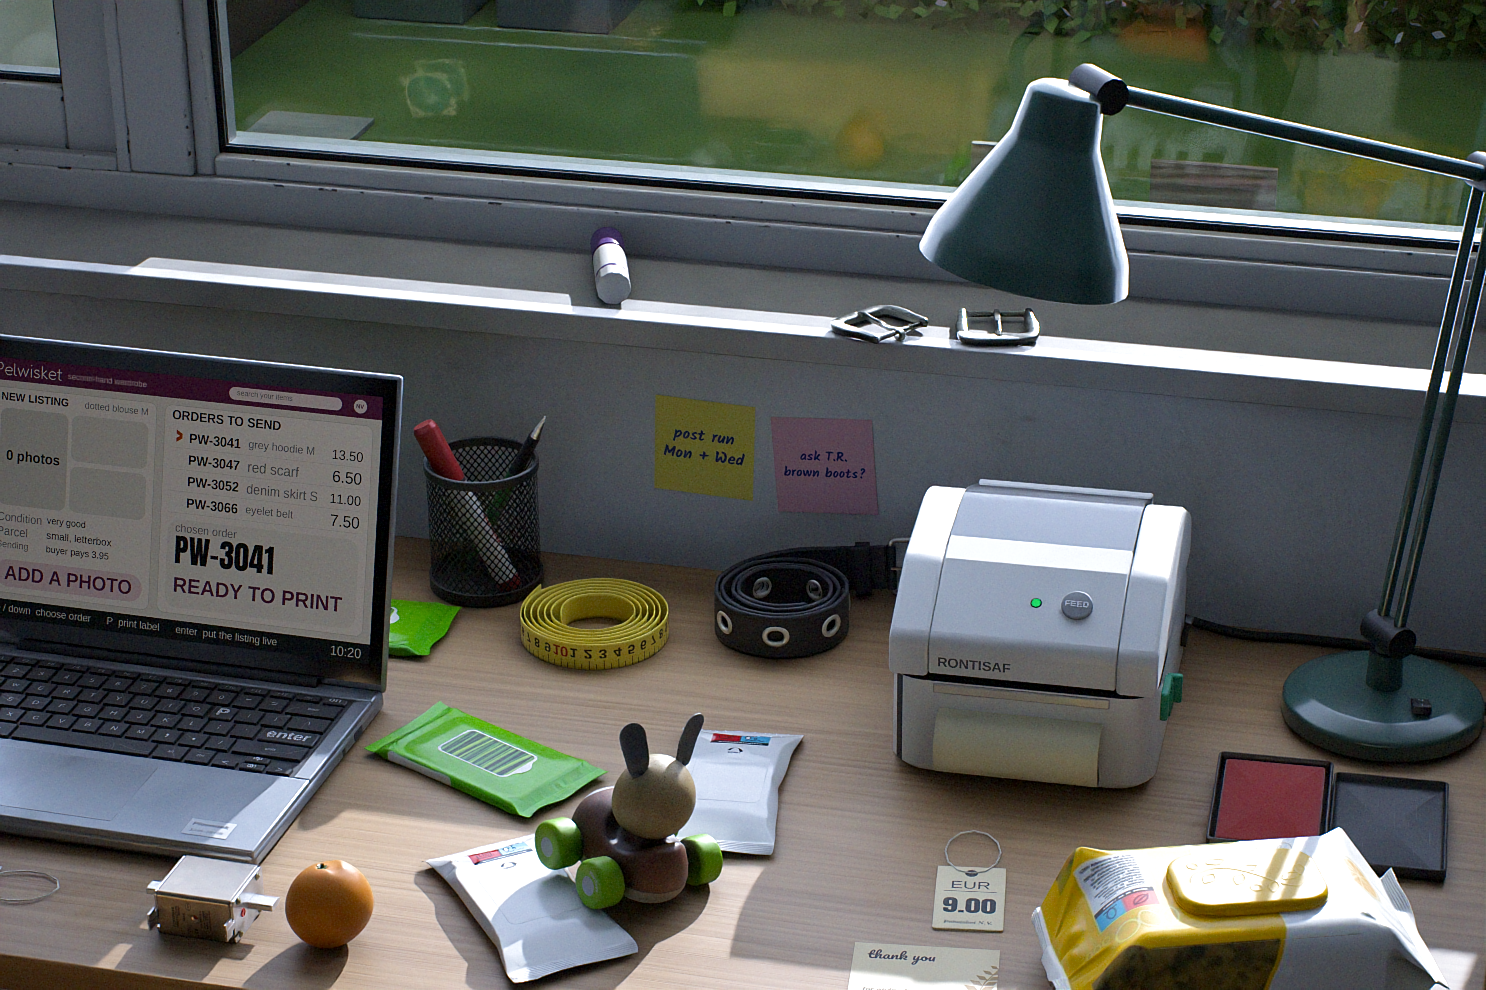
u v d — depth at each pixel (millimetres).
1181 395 2247
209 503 2205
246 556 2203
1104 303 1867
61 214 2543
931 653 2067
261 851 2012
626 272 2362
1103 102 1865
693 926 1948
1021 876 1994
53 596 2245
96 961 1922
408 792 2095
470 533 2326
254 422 2189
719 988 1889
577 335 2349
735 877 1997
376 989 1892
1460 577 2280
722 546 2422
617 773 2113
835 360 2304
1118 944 1822
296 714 2157
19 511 2244
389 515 2172
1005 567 2088
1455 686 2157
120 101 2513
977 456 2338
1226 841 2000
